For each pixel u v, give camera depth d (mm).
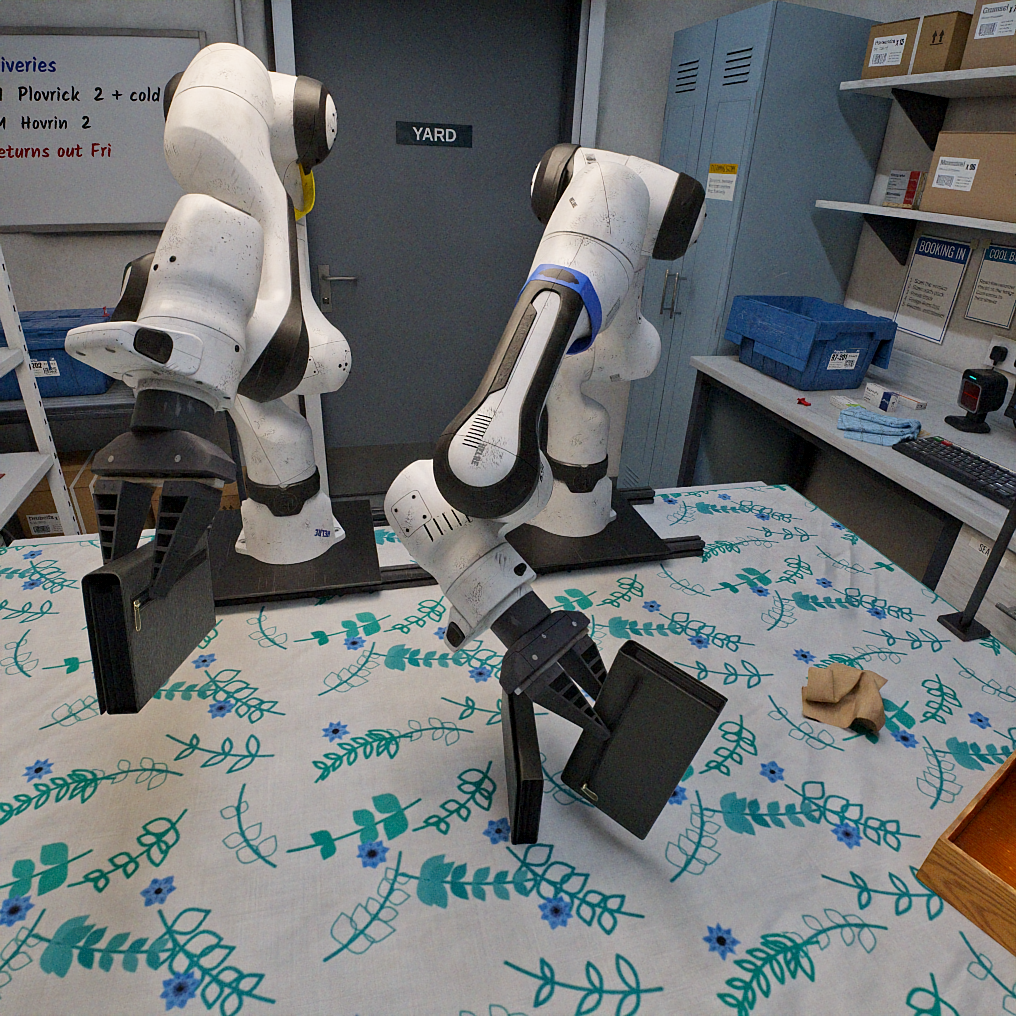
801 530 1340
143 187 2144
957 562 1293
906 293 2021
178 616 539
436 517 660
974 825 711
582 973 570
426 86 2376
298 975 555
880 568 1219
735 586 1145
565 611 689
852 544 1297
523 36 2378
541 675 620
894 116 1981
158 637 495
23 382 1591
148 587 484
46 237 2139
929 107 1781
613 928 608
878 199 2086
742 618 1062
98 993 526
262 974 554
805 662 969
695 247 2278
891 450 1504
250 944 576
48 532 2102
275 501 1029
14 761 734
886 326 1829
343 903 618
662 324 2559
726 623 1048
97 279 2246
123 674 450
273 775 747
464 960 576
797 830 711
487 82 2423
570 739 819
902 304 2041
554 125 2559
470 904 624
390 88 2348
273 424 991
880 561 1243
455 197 2592
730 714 869
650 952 589
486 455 568
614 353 1049
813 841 699
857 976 570
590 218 657
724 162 2061
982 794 677
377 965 568
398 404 2942
